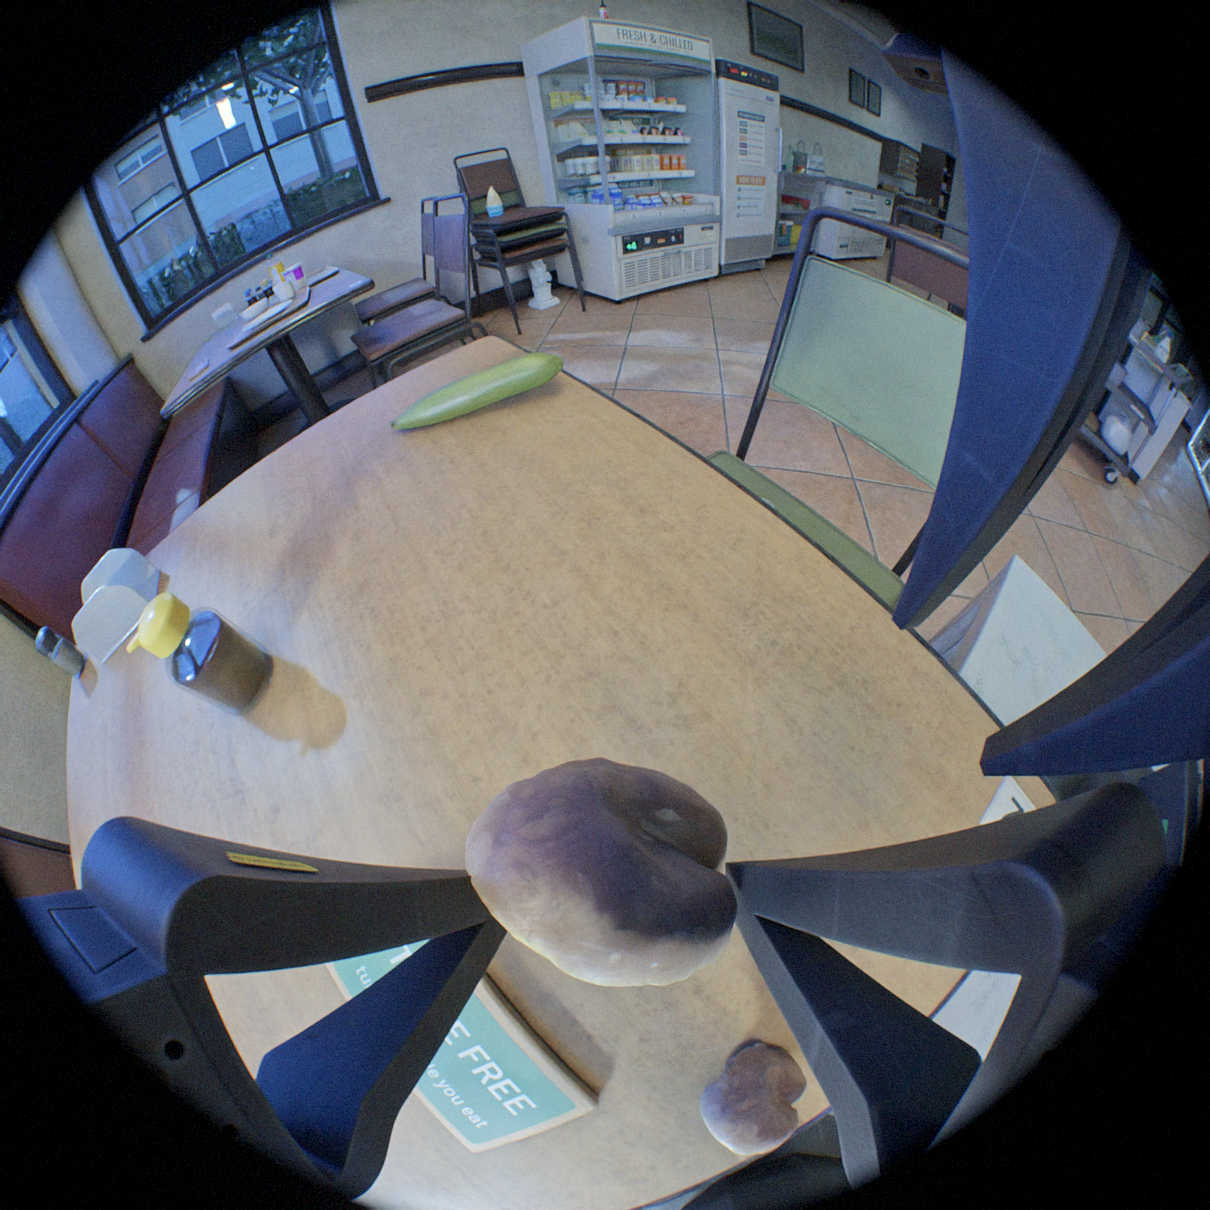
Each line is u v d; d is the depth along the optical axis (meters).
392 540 0.296
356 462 0.361
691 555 0.260
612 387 1.653
